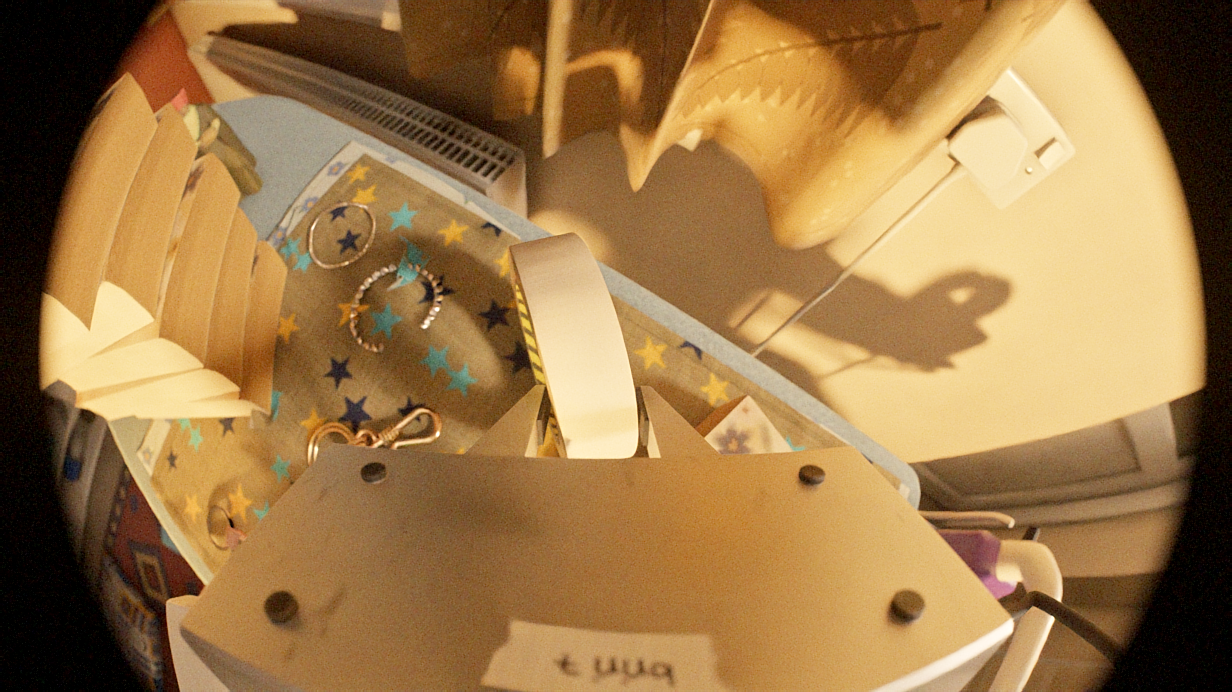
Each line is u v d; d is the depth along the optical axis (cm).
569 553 6.2
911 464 113.3
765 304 53.2
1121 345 20.1
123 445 16.4
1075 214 17.6
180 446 18.4
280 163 26.4
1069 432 58.5
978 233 26.3
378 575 5.1
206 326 14.2
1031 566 17.2
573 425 15.3
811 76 22.5
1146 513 39.5
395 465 8.1
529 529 6.7
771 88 25.8
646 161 26.7
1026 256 24.1
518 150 45.8
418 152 44.1
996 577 20.3
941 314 36.2
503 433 13.5
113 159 6.0
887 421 59.1
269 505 19.5
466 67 40.8
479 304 26.0
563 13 17.8
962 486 108.0
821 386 62.1
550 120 25.8
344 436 22.0
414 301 25.3
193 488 17.9
